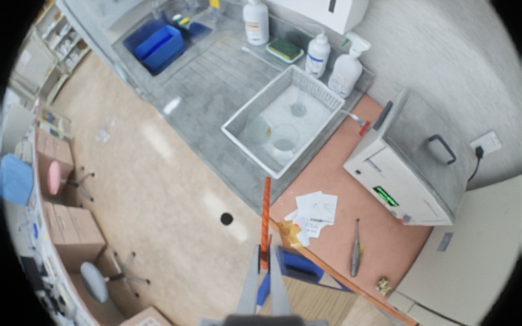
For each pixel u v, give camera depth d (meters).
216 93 0.651
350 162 0.490
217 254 1.276
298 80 0.654
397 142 0.316
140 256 1.257
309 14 0.382
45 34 0.897
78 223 1.010
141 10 0.817
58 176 0.950
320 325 0.063
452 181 0.286
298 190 0.551
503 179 0.249
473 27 0.143
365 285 0.456
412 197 0.355
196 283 1.206
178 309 1.124
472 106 0.283
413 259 0.462
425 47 0.311
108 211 1.367
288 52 0.644
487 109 0.235
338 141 0.587
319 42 0.501
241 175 0.569
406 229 0.496
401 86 0.482
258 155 0.580
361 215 0.522
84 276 0.699
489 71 0.172
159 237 1.310
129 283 1.170
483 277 0.132
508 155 0.206
